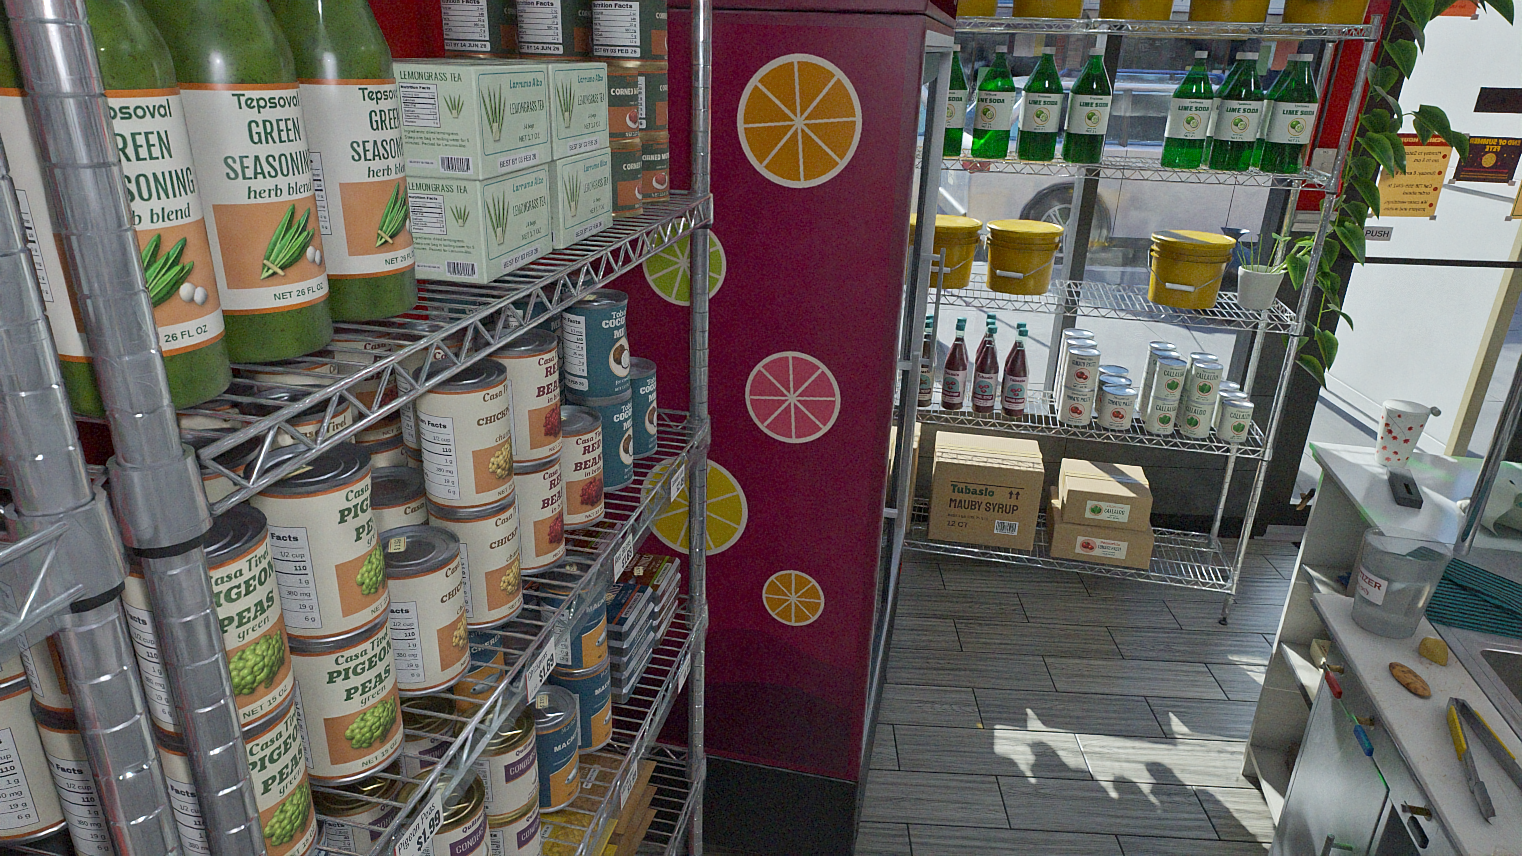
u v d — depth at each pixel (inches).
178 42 18.91
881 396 67.66
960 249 119.22
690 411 52.10
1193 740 104.74
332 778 26.01
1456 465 85.01
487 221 28.67
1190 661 118.35
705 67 45.32
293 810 23.02
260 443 25.21
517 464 34.81
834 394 68.38
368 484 24.30
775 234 65.15
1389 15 121.67
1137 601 130.90
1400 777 62.79
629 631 46.74
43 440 14.35
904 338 88.26
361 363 21.85
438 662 29.55
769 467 71.63
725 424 71.16
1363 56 100.27
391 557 28.98
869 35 59.35
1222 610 125.85
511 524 32.70
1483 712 52.79
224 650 18.53
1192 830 92.62
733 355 69.03
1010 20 110.07
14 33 13.88
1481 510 68.17
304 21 22.19
